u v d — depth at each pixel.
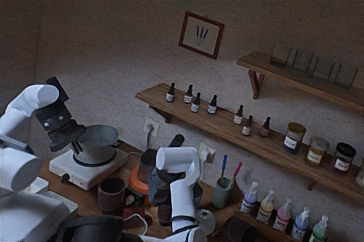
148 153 1.344
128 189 1.232
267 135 1.258
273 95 1.293
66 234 0.584
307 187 1.309
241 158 1.394
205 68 1.380
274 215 1.327
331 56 1.187
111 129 1.436
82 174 1.249
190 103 1.342
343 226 1.284
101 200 1.136
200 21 1.341
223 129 1.210
